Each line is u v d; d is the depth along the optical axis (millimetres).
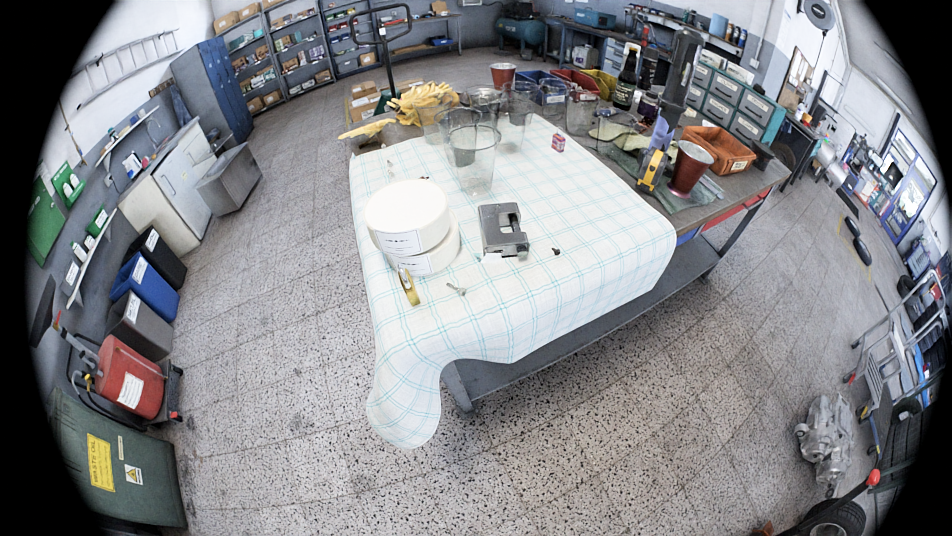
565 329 502
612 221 471
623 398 1063
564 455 946
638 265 452
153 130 1241
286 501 764
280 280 1446
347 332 1262
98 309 596
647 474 860
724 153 679
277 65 3188
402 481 888
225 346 1176
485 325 376
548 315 418
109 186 723
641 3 2179
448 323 364
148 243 1042
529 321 404
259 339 1218
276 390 1068
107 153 586
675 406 1015
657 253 460
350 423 1014
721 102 779
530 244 444
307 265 1506
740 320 1230
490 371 948
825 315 1164
